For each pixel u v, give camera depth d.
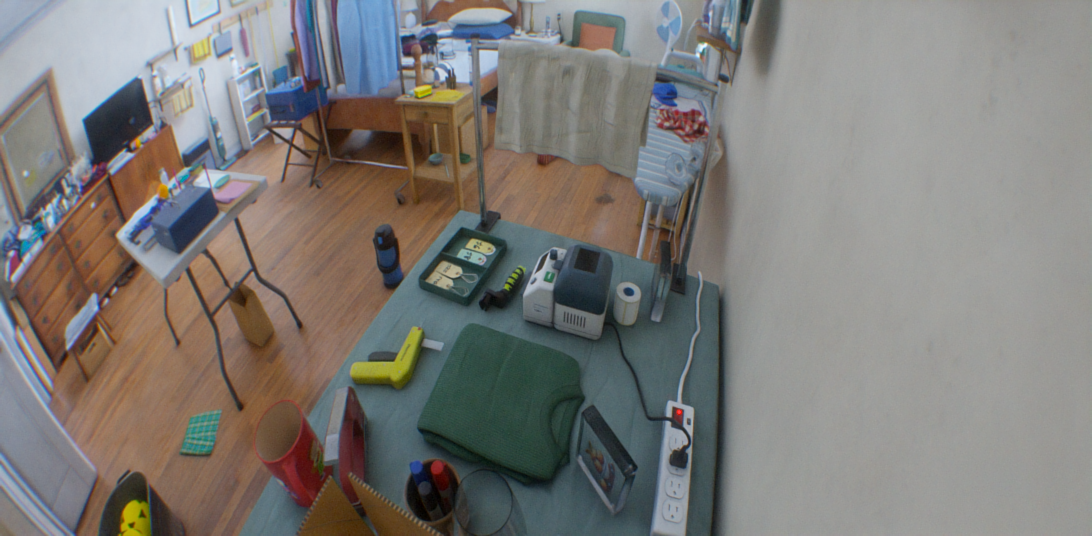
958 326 0.145
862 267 0.282
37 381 0.948
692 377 0.730
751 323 0.634
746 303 0.689
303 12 1.843
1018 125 0.082
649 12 3.293
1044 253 0.071
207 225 1.059
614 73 0.663
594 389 0.704
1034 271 0.079
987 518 0.094
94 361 1.366
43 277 1.038
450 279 0.863
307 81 2.152
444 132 2.729
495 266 0.906
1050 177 0.062
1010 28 0.071
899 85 0.216
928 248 0.182
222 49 2.761
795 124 0.512
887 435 0.207
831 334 0.331
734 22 0.690
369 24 1.965
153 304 1.839
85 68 1.140
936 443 0.151
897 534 0.168
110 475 1.025
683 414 0.638
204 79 2.592
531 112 0.769
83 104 1.252
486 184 2.716
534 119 0.778
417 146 3.170
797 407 0.383
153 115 2.173
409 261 2.136
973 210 0.132
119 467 1.073
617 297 0.786
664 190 0.897
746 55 0.976
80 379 1.308
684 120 1.170
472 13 3.407
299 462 0.468
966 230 0.140
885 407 0.217
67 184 1.242
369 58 2.034
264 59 3.448
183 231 0.948
